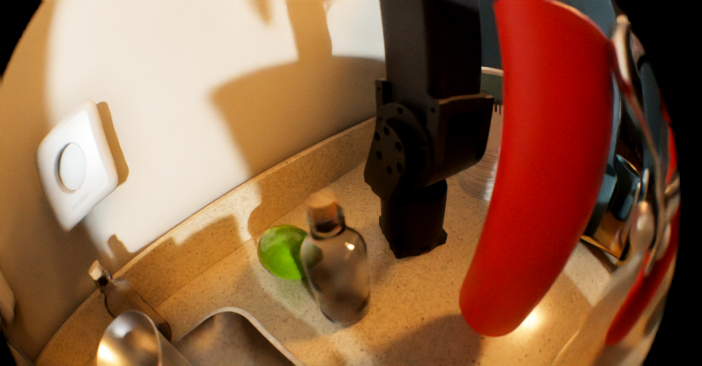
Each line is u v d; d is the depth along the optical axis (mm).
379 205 274
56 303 77
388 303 168
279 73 238
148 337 100
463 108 108
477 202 242
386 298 173
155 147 168
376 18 311
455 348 122
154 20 110
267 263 183
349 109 338
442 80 98
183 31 140
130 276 159
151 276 179
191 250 211
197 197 217
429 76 99
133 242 170
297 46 239
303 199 306
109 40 82
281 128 267
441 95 104
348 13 269
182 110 177
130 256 169
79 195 93
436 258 194
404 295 171
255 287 203
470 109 111
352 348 143
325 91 295
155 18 109
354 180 331
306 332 159
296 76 256
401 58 110
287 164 271
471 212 231
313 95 284
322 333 157
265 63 221
